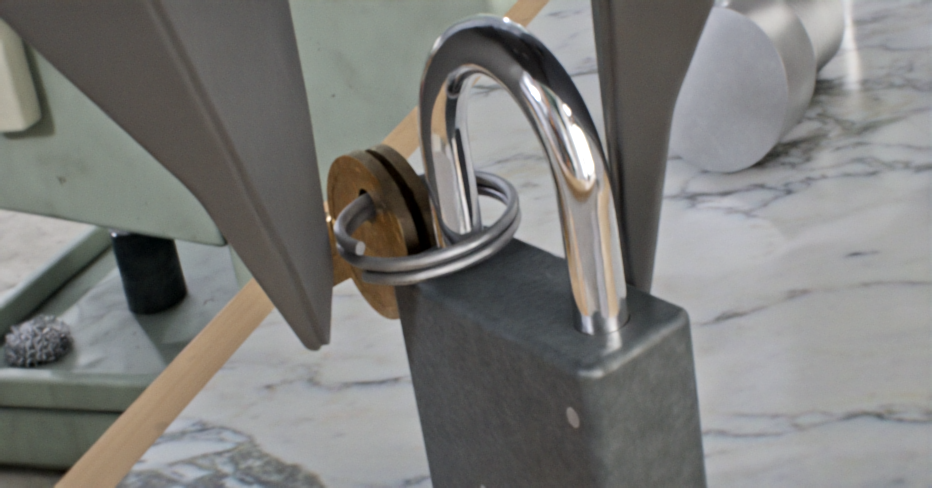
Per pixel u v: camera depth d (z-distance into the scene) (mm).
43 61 1831
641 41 126
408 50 1559
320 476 205
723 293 230
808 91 270
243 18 145
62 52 125
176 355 1957
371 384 227
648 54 127
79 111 1841
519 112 331
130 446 228
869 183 256
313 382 231
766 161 275
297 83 161
